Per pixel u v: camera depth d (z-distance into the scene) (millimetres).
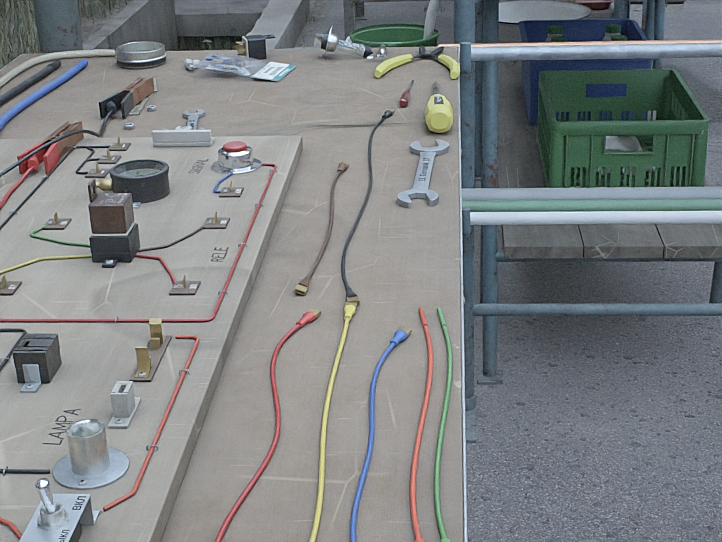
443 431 726
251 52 1587
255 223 1014
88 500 623
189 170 1146
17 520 635
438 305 891
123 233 940
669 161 2364
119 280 915
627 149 2517
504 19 3963
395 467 696
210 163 1162
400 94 1419
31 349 768
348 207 1083
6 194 1088
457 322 864
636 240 2232
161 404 741
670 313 2115
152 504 644
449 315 875
